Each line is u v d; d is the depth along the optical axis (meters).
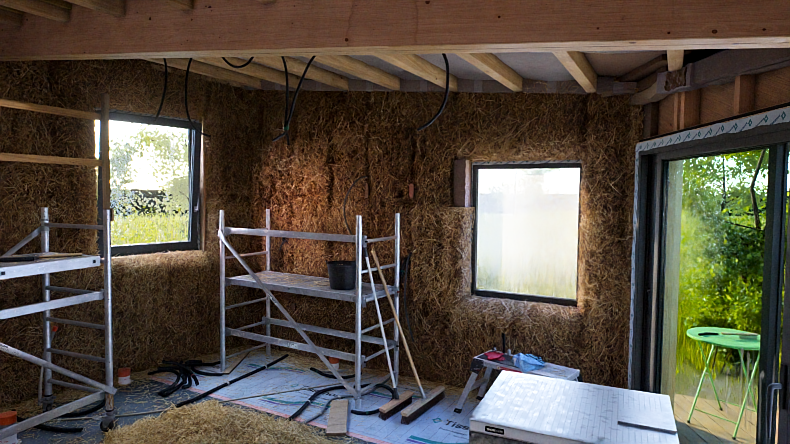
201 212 5.754
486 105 4.613
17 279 4.349
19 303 4.401
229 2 2.720
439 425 4.131
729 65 2.663
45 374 4.195
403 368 5.091
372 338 5.055
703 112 3.221
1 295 4.263
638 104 3.904
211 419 3.313
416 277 4.956
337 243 5.453
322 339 5.598
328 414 4.314
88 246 4.759
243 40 2.682
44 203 4.464
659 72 3.559
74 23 3.403
